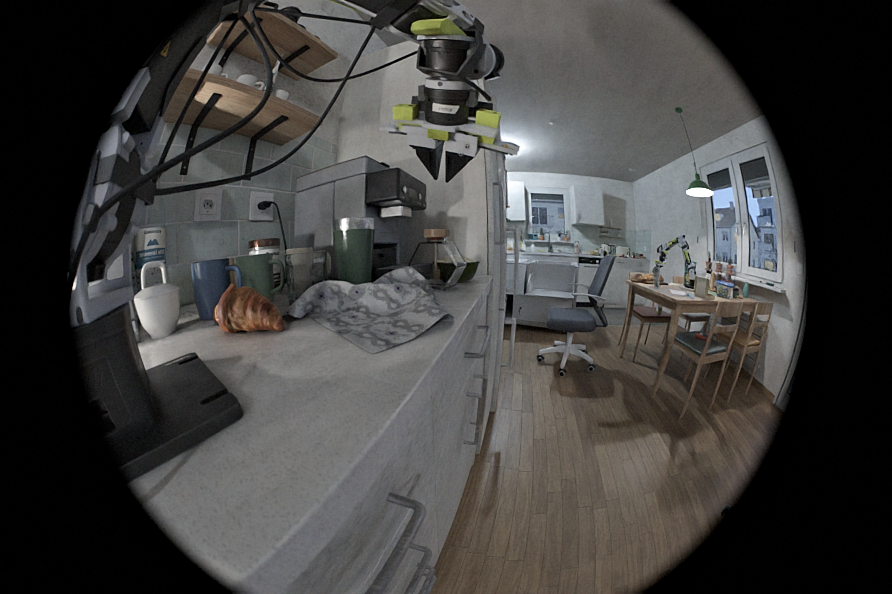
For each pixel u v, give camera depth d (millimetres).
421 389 161
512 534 483
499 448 1002
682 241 1206
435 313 275
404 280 433
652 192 2625
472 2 559
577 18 480
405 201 537
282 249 651
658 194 2447
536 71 1177
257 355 174
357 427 107
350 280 440
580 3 341
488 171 689
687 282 1291
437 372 197
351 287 324
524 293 2528
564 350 1821
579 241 3912
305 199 580
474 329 528
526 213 4107
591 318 1615
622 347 1726
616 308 3382
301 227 598
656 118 1148
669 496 311
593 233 3793
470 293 462
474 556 404
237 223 473
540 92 1468
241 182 458
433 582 195
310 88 590
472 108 284
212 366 135
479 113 246
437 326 276
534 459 883
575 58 881
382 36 855
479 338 627
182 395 74
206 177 341
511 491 712
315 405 121
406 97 712
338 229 419
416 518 120
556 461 834
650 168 2366
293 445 84
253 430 85
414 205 592
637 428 855
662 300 1130
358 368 174
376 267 600
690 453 450
